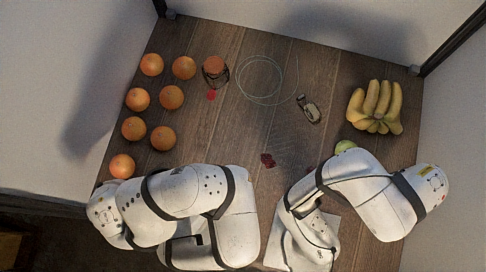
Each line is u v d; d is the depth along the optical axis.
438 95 0.944
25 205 0.641
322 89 1.065
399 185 0.513
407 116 1.040
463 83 0.811
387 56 1.068
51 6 0.607
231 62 1.092
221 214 0.525
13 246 1.454
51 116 0.702
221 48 1.107
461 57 0.846
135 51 1.042
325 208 0.964
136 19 0.985
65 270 1.569
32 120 0.641
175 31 1.126
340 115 1.041
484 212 0.611
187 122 1.037
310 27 1.037
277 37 1.117
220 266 0.533
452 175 0.769
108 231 0.593
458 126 0.793
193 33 1.123
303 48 1.106
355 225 0.950
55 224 1.632
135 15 0.971
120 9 0.875
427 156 0.930
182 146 1.016
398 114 0.969
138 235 0.553
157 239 0.556
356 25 0.964
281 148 1.014
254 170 0.996
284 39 1.115
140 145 1.018
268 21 1.065
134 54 1.040
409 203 0.503
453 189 0.748
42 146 0.694
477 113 0.719
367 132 1.026
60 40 0.665
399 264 0.917
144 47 1.100
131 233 0.588
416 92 1.063
